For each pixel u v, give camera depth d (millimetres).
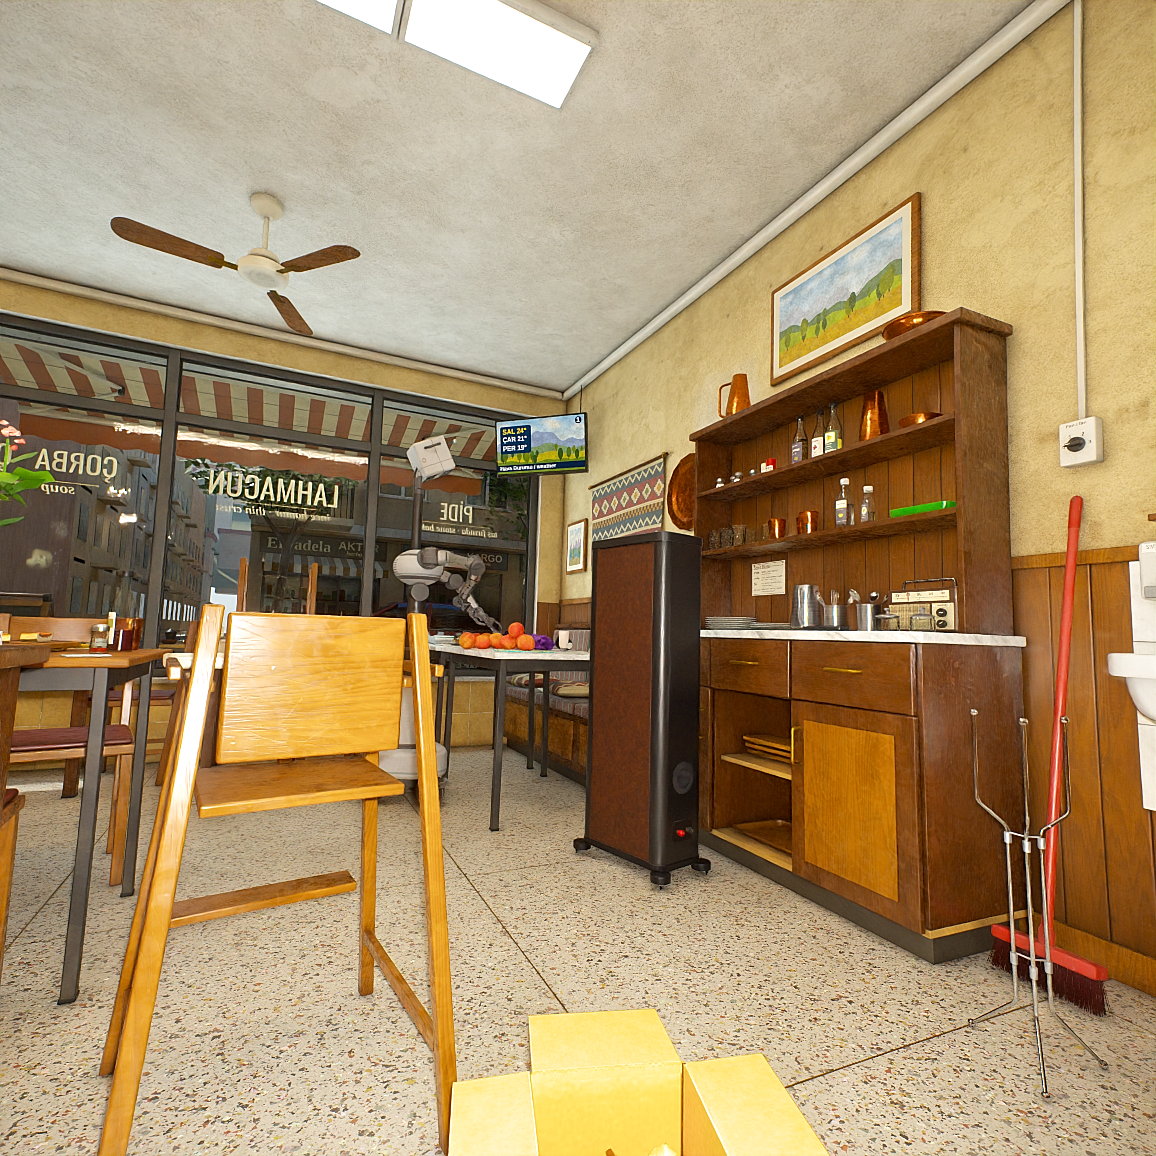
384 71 2269
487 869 2240
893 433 2089
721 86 2283
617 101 2355
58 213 3138
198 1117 1103
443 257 3340
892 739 1753
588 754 2439
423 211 2988
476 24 2042
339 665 1091
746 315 3178
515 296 3692
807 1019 1425
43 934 1728
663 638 2205
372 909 1445
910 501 2254
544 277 3490
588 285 3554
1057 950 1567
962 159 2207
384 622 1137
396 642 1147
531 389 4977
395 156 2657
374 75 2287
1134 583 1679
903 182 2411
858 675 1870
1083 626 1781
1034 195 1986
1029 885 1321
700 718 2535
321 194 2904
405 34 2086
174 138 2623
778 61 2185
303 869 2201
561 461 4579
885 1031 1397
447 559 3084
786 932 1839
